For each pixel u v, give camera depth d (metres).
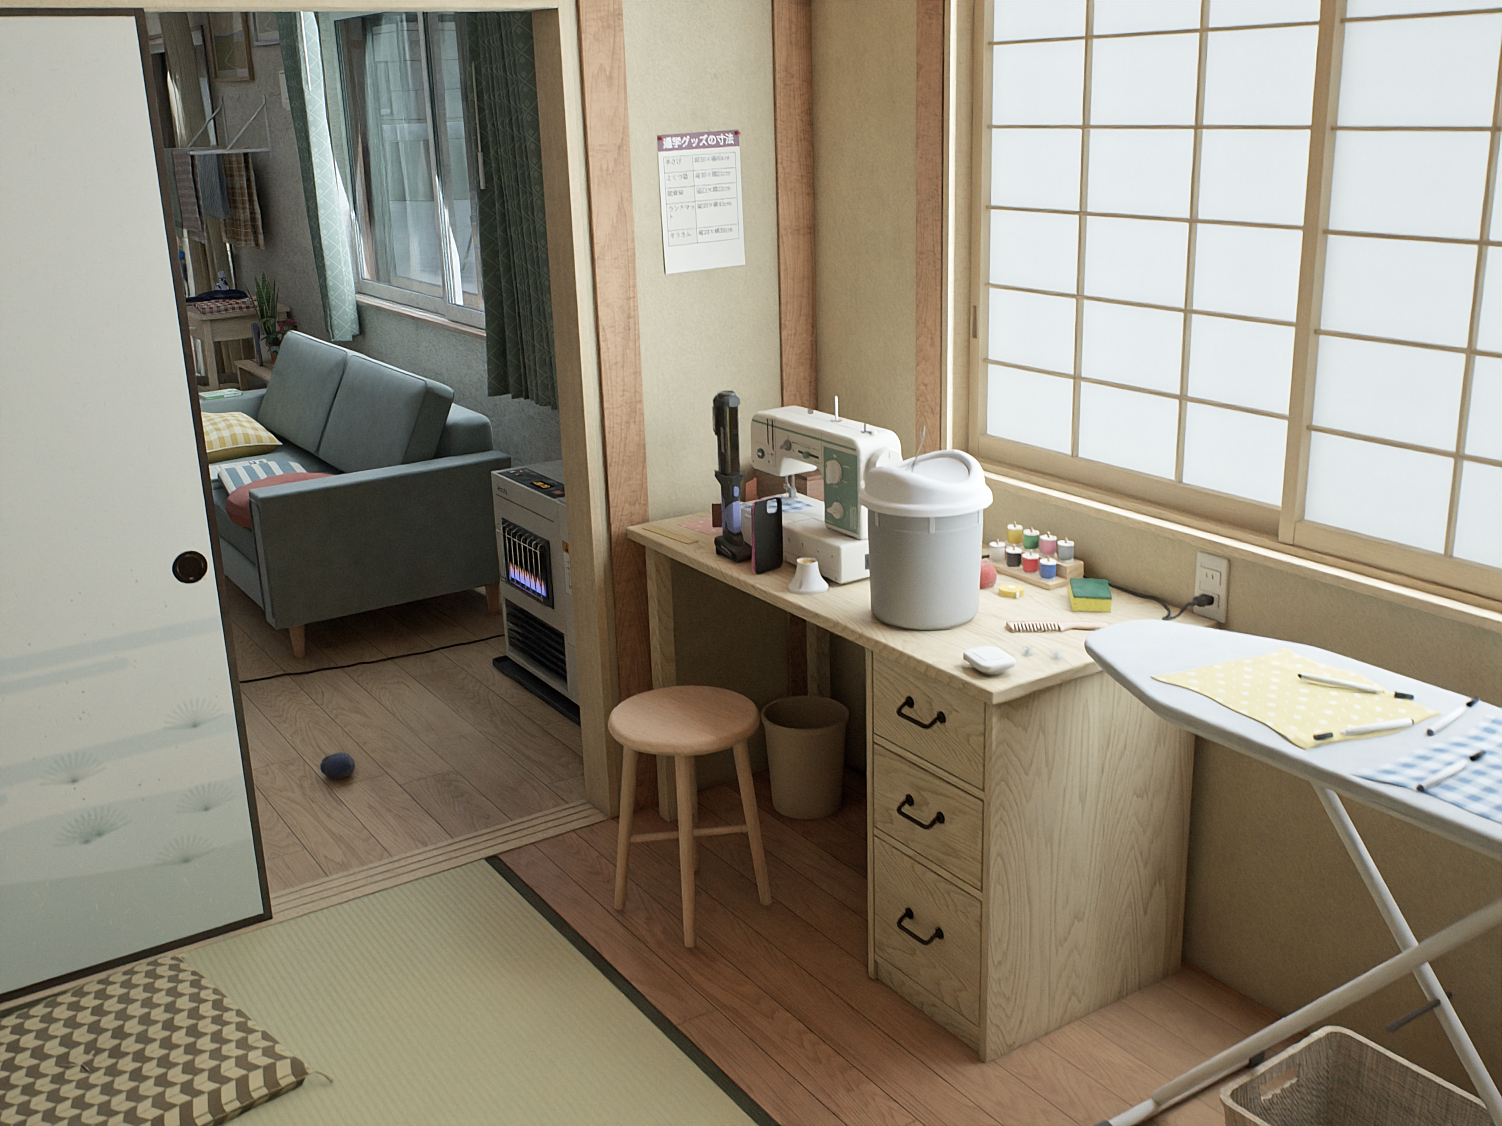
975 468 2.667
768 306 3.493
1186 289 2.696
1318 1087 2.386
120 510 2.823
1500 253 2.177
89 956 2.990
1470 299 2.229
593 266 3.221
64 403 2.726
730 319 3.445
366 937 3.110
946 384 3.194
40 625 2.793
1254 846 2.728
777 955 2.997
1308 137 2.446
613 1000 2.866
